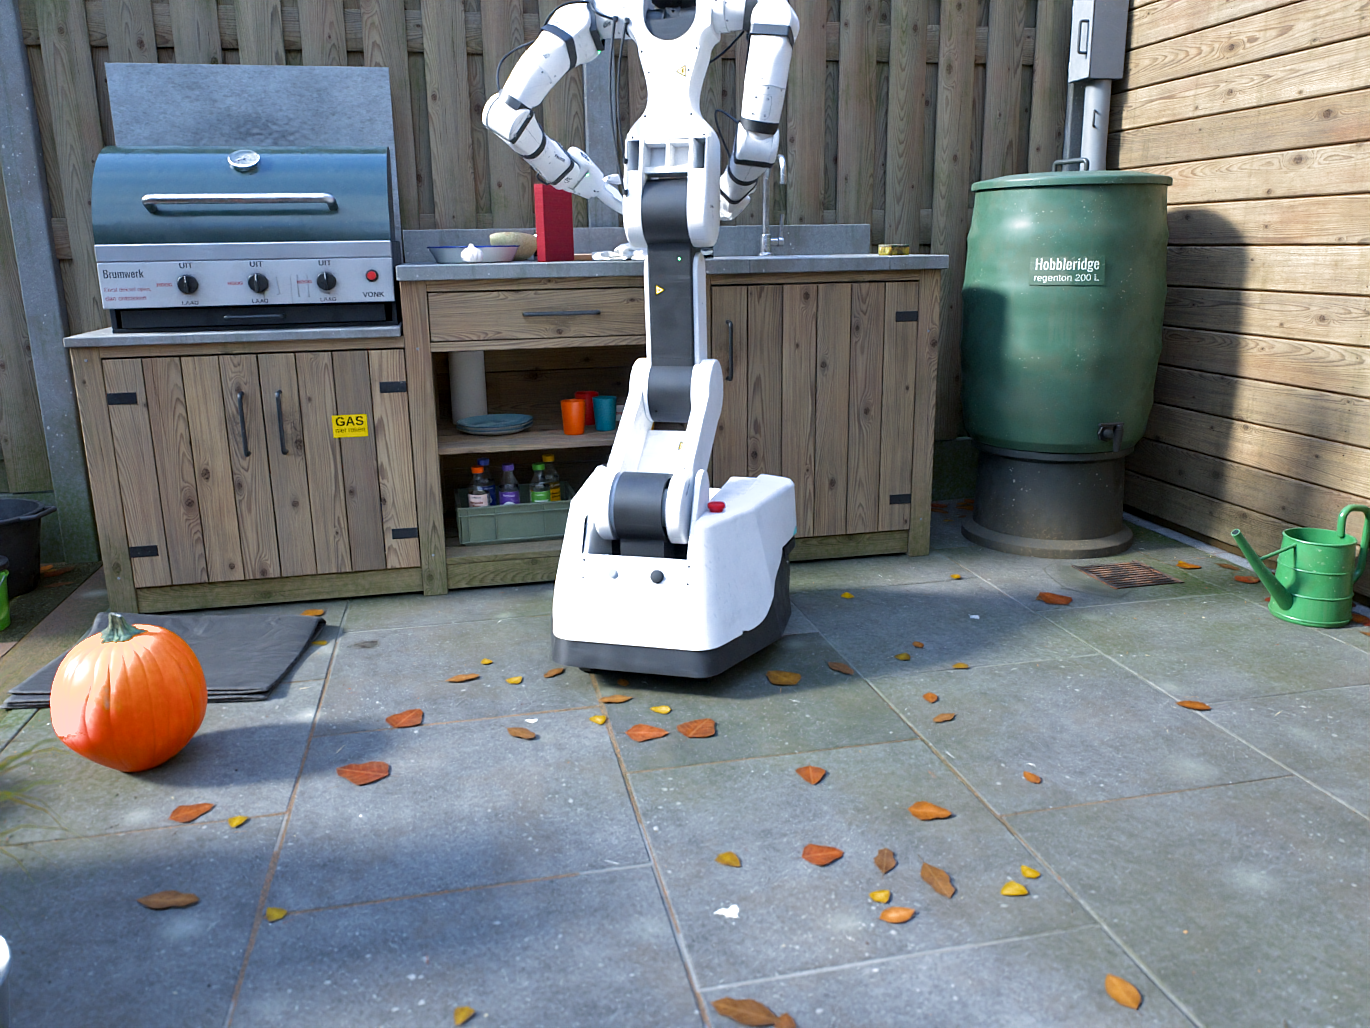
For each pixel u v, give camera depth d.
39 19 2.998
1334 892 1.558
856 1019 1.321
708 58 2.392
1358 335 2.697
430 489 2.889
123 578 2.772
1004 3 3.574
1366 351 2.675
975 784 1.887
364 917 1.539
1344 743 2.015
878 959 1.432
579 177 2.740
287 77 3.102
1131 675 2.345
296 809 1.840
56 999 1.378
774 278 2.956
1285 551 2.649
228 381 2.713
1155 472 3.527
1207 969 1.399
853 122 3.559
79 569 3.265
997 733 2.081
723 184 2.605
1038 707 2.193
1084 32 3.507
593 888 1.600
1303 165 2.834
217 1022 1.333
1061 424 3.093
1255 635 2.565
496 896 1.584
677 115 2.349
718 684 2.333
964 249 3.747
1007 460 3.264
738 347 2.978
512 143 2.397
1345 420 2.754
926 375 3.121
